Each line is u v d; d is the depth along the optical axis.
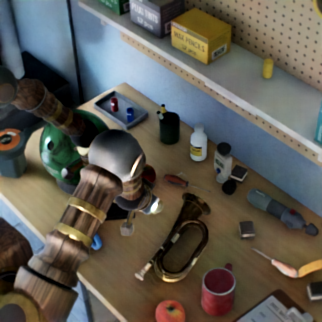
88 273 1.618
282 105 1.445
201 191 1.812
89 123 1.528
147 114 2.048
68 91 2.504
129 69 2.160
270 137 1.749
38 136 2.007
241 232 1.660
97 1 1.815
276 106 1.443
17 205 1.796
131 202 1.332
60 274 0.973
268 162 1.815
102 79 2.351
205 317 1.512
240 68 1.553
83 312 1.877
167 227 1.720
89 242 1.017
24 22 2.640
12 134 1.830
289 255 1.636
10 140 1.800
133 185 1.231
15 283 0.980
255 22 1.533
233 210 1.756
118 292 1.573
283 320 1.492
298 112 1.426
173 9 1.627
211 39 1.520
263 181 1.832
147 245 1.678
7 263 1.021
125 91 2.158
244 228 1.668
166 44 1.639
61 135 1.681
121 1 1.723
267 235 1.687
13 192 1.833
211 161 1.899
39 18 2.507
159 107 2.090
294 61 1.497
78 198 1.021
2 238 1.033
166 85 2.030
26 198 1.815
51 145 1.717
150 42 1.649
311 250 1.645
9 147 1.790
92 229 1.019
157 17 1.619
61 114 1.440
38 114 1.412
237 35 1.611
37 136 2.007
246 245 1.666
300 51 1.464
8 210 1.955
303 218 1.681
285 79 1.516
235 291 1.563
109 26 2.118
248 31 1.570
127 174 1.050
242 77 1.526
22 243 1.034
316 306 1.520
